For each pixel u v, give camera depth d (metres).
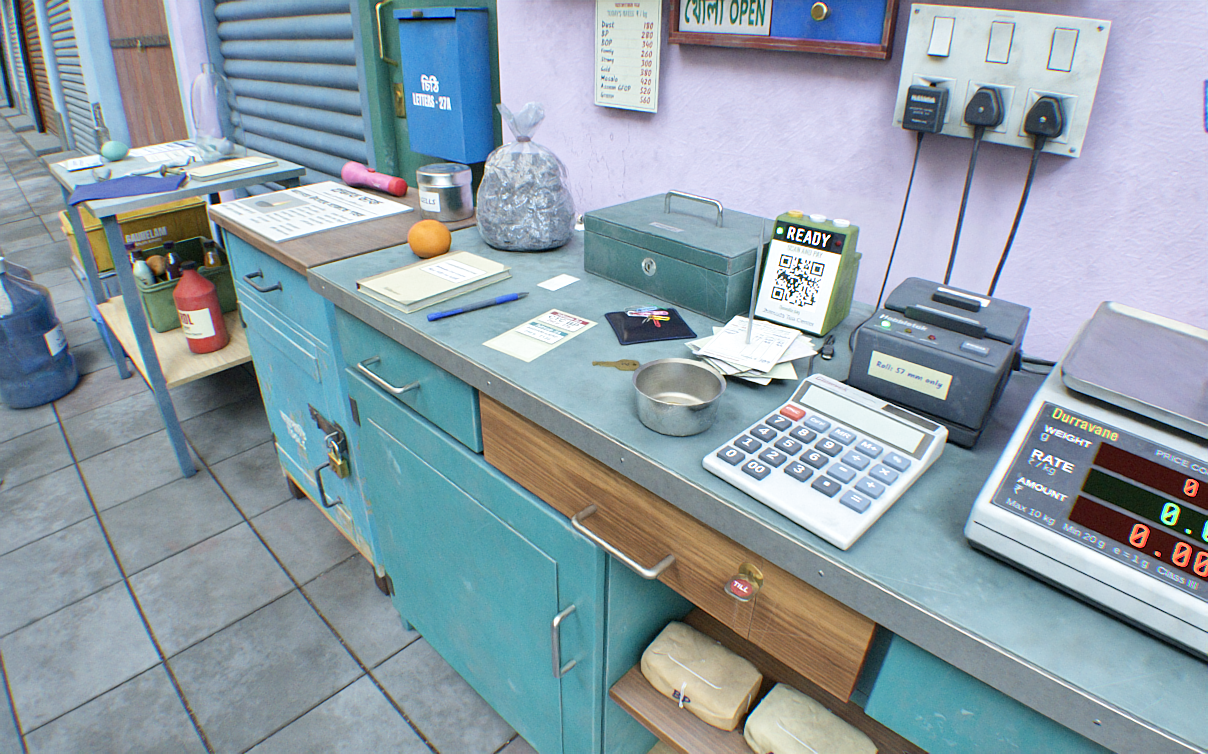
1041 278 0.730
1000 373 0.532
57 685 1.116
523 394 0.647
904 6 0.733
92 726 1.053
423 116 1.558
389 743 1.085
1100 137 0.640
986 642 0.383
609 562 0.702
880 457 0.526
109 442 1.837
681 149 1.024
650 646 0.809
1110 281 0.678
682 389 0.633
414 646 1.270
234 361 1.709
